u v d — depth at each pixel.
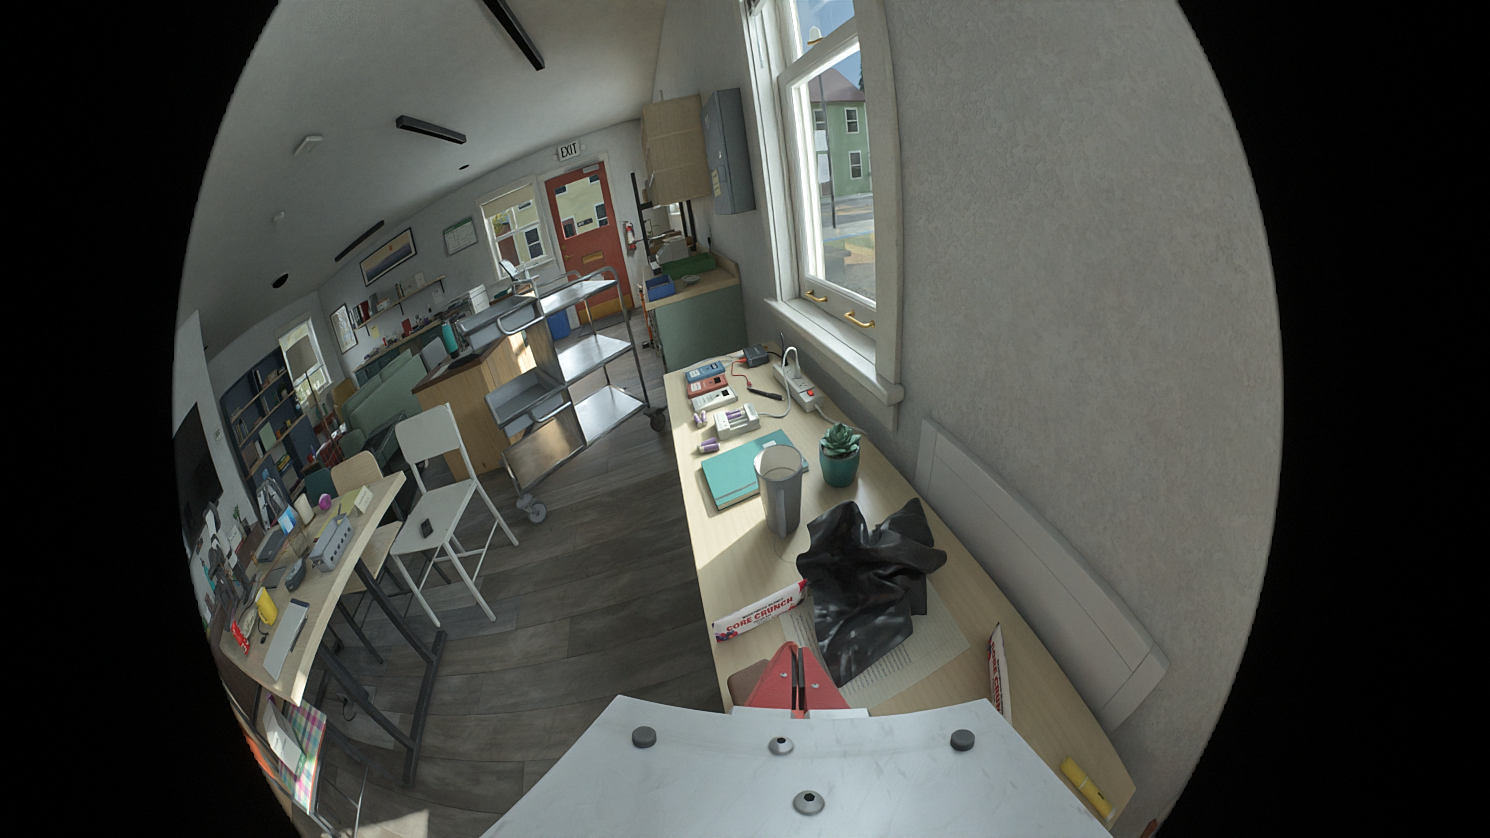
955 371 0.489
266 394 2.331
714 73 1.274
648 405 2.341
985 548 0.456
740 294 1.748
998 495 0.418
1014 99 0.260
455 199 4.224
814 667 0.121
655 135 1.613
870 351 0.774
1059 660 0.300
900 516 0.522
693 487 0.748
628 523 1.785
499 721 0.985
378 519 0.890
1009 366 0.382
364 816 0.438
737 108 1.082
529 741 0.934
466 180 4.033
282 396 2.670
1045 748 0.223
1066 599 0.298
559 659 1.208
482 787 0.766
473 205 4.353
